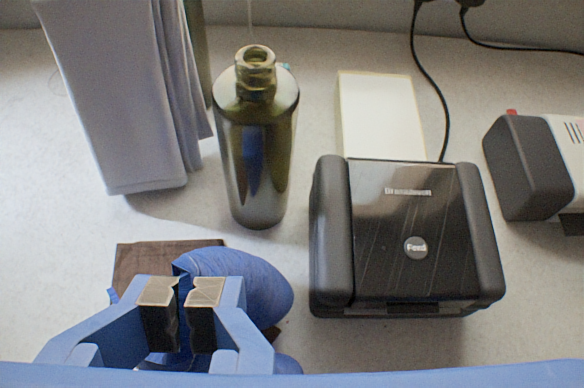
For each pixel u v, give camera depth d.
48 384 0.066
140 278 0.115
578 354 0.401
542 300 0.432
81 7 0.327
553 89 0.617
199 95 0.432
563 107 0.597
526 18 0.631
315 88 0.575
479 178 0.397
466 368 0.072
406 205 0.375
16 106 0.527
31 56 0.580
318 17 0.639
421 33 0.667
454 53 0.640
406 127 0.488
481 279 0.343
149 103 0.391
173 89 0.405
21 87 0.546
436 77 0.606
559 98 0.607
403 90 0.520
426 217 0.369
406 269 0.342
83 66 0.356
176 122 0.431
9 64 0.569
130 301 0.105
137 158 0.431
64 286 0.407
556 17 0.626
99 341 0.093
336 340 0.400
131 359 0.103
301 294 0.423
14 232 0.433
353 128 0.481
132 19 0.342
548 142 0.454
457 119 0.564
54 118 0.520
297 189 0.488
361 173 0.390
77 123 0.518
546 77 0.631
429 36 0.657
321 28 0.659
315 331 0.404
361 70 0.601
